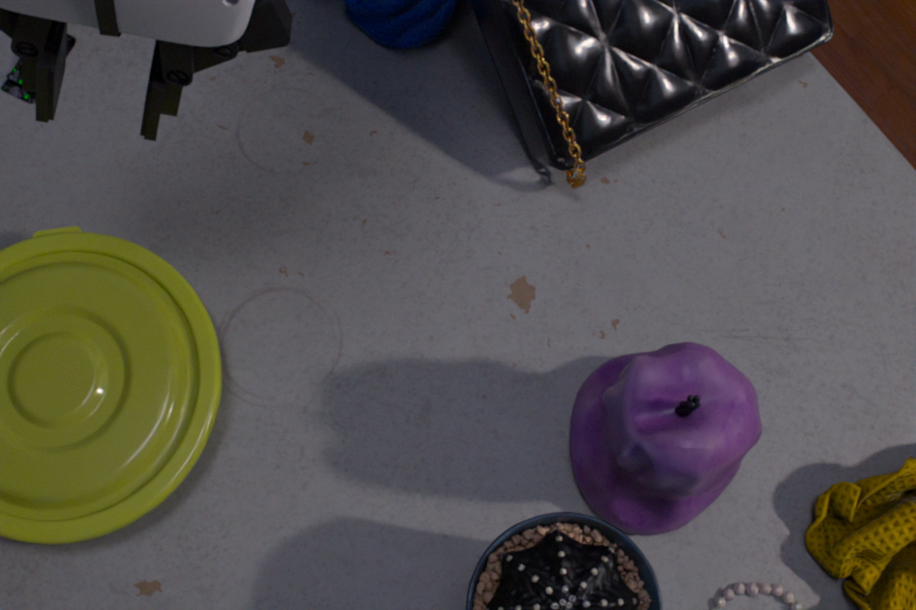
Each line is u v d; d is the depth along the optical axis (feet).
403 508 1.737
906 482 1.677
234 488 1.732
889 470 1.803
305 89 1.987
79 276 1.711
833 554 1.688
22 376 1.647
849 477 1.795
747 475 1.787
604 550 1.460
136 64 1.986
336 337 1.828
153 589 1.669
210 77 1.985
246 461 1.748
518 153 1.966
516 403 1.807
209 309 1.832
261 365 1.804
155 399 1.651
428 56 2.025
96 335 1.689
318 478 1.745
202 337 1.702
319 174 1.929
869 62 5.481
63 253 1.747
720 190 1.965
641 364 1.468
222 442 1.756
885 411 1.839
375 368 1.814
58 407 1.634
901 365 1.869
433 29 1.966
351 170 1.935
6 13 1.174
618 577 1.456
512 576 1.436
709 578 1.725
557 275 1.889
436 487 1.752
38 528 1.585
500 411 1.801
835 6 5.589
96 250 1.743
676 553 1.736
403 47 1.988
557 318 1.862
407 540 1.720
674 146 1.990
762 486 1.782
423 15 1.971
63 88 1.961
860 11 5.589
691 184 1.965
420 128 1.972
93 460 1.612
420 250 1.891
